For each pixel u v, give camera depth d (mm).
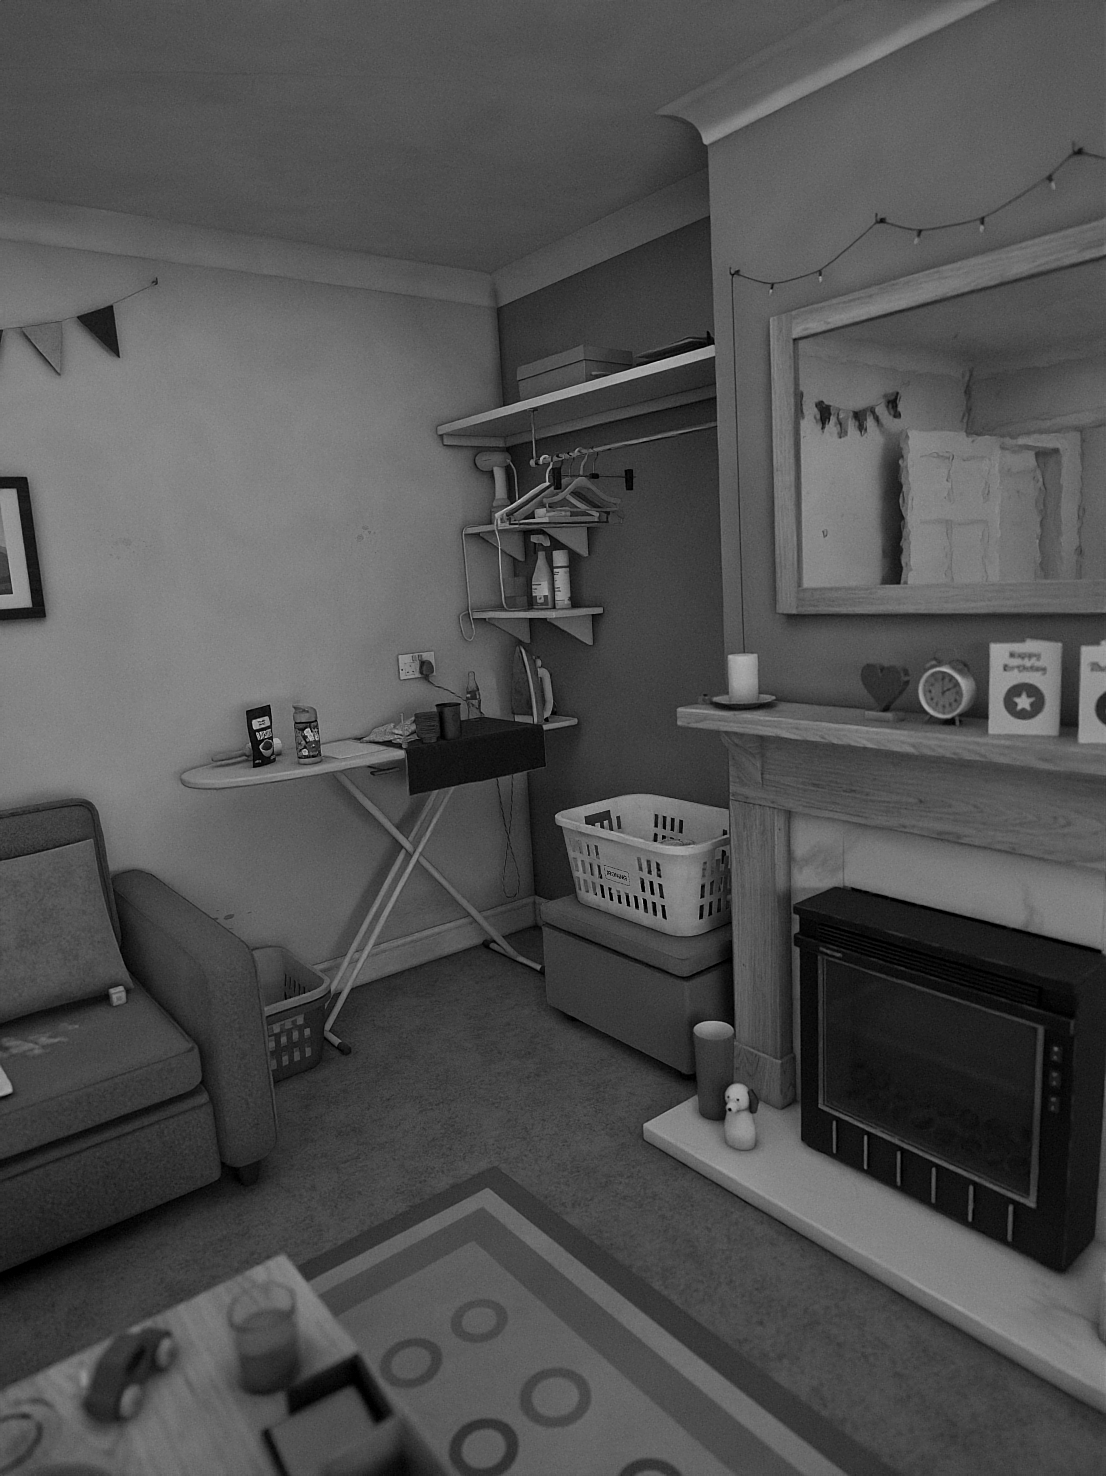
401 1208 2132
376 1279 1904
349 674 3224
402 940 3444
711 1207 2073
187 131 2136
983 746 1684
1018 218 1683
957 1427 1499
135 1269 1978
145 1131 2034
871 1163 2049
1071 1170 1703
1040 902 1814
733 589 2335
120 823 2806
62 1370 1155
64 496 2627
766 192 2085
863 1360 1643
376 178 2463
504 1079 2661
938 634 1930
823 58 1908
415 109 2108
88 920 2276
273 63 1879
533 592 3384
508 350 3431
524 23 1797
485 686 3577
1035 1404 1529
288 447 3013
